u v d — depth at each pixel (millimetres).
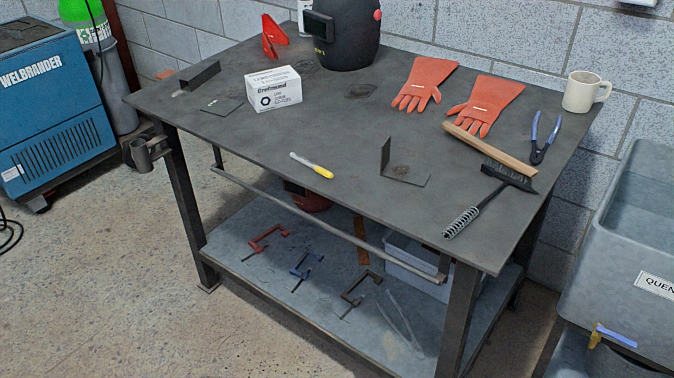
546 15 1470
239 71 1626
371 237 1928
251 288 1773
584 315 1262
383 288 1731
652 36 1333
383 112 1397
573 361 1602
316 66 1640
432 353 1527
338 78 1568
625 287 1146
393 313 1647
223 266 1837
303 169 1197
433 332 1586
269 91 1387
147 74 3077
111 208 2477
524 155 1218
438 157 1221
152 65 2985
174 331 1900
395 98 1434
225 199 2509
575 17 1425
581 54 1468
